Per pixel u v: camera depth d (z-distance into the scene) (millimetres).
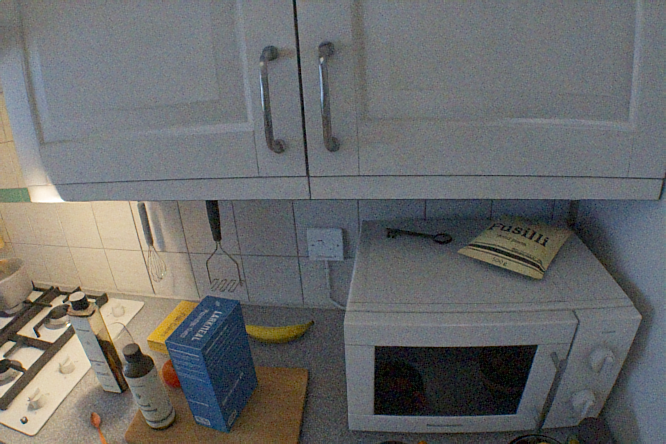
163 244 1033
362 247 755
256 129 542
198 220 985
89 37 521
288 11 473
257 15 480
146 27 505
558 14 421
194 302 1076
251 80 516
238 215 961
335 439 649
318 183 565
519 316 526
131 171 599
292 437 634
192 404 636
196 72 523
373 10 463
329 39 481
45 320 927
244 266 1018
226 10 488
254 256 1001
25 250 1149
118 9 499
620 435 534
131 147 583
